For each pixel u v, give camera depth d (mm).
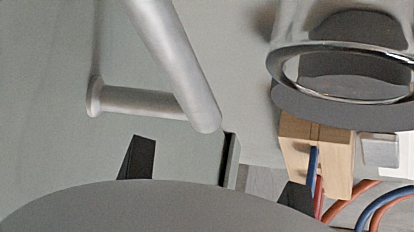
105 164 349
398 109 408
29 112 268
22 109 263
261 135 604
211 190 130
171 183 130
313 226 131
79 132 315
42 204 128
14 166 262
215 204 126
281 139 499
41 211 126
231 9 407
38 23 267
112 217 121
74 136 310
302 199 161
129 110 319
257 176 812
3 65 246
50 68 281
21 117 263
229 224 122
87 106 318
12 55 252
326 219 771
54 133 291
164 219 120
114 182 131
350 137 490
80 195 127
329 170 549
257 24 419
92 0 312
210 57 472
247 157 669
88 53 315
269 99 525
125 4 222
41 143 281
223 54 465
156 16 229
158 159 432
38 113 275
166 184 129
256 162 679
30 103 268
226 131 608
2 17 242
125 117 369
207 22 426
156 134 423
